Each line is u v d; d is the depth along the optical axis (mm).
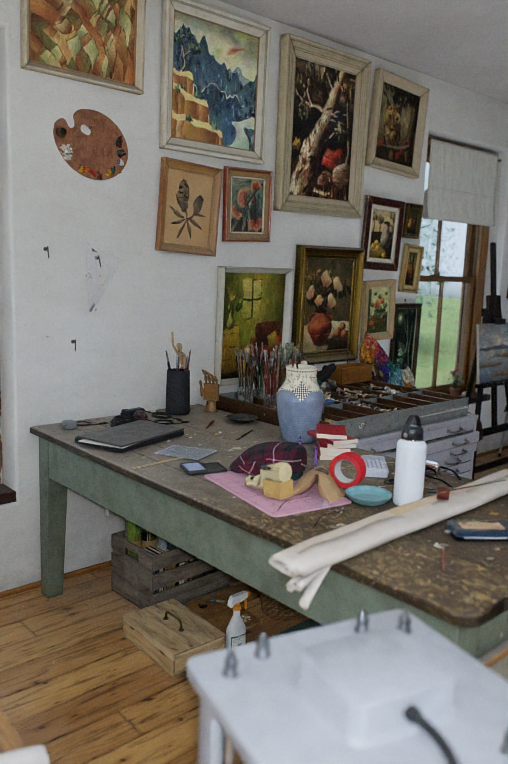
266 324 3885
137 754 2131
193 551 2234
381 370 4468
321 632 1232
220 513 2079
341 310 4290
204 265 3580
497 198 5517
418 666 1030
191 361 3612
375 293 4501
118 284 3260
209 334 3665
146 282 3361
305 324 4098
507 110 5269
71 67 2946
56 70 2881
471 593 1593
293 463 2341
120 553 3100
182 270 3493
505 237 5512
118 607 3031
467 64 4315
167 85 3232
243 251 3740
